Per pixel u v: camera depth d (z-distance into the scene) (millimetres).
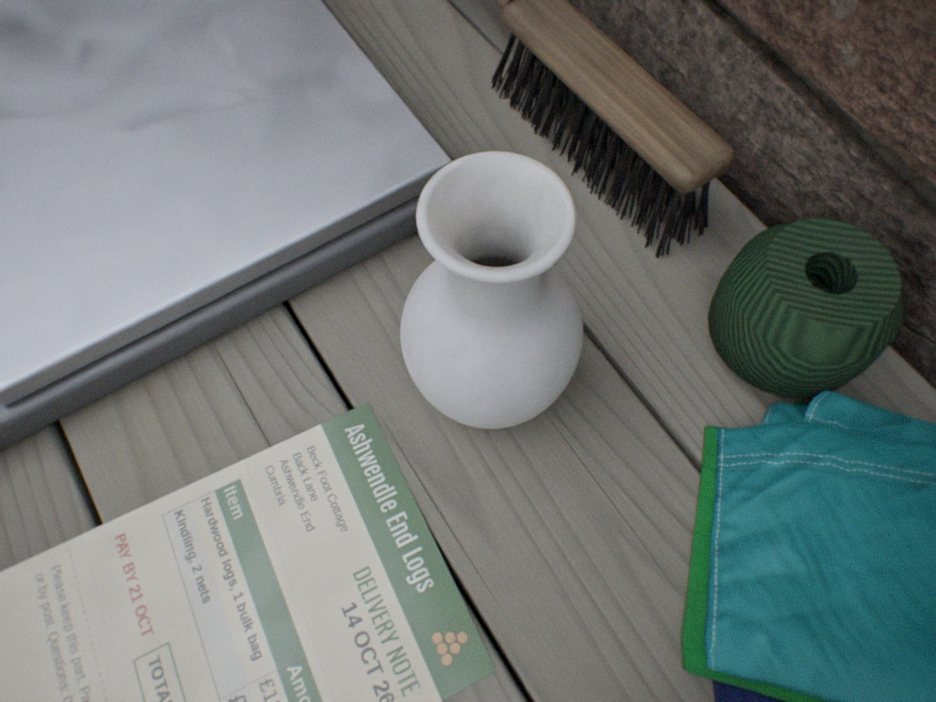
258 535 361
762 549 329
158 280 376
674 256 433
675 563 353
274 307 420
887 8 318
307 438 383
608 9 489
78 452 382
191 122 425
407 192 409
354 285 426
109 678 332
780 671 301
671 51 454
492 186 281
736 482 355
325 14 465
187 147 416
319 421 388
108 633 341
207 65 446
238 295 391
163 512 366
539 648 336
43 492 372
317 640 338
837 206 405
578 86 413
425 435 384
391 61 509
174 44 454
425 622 341
